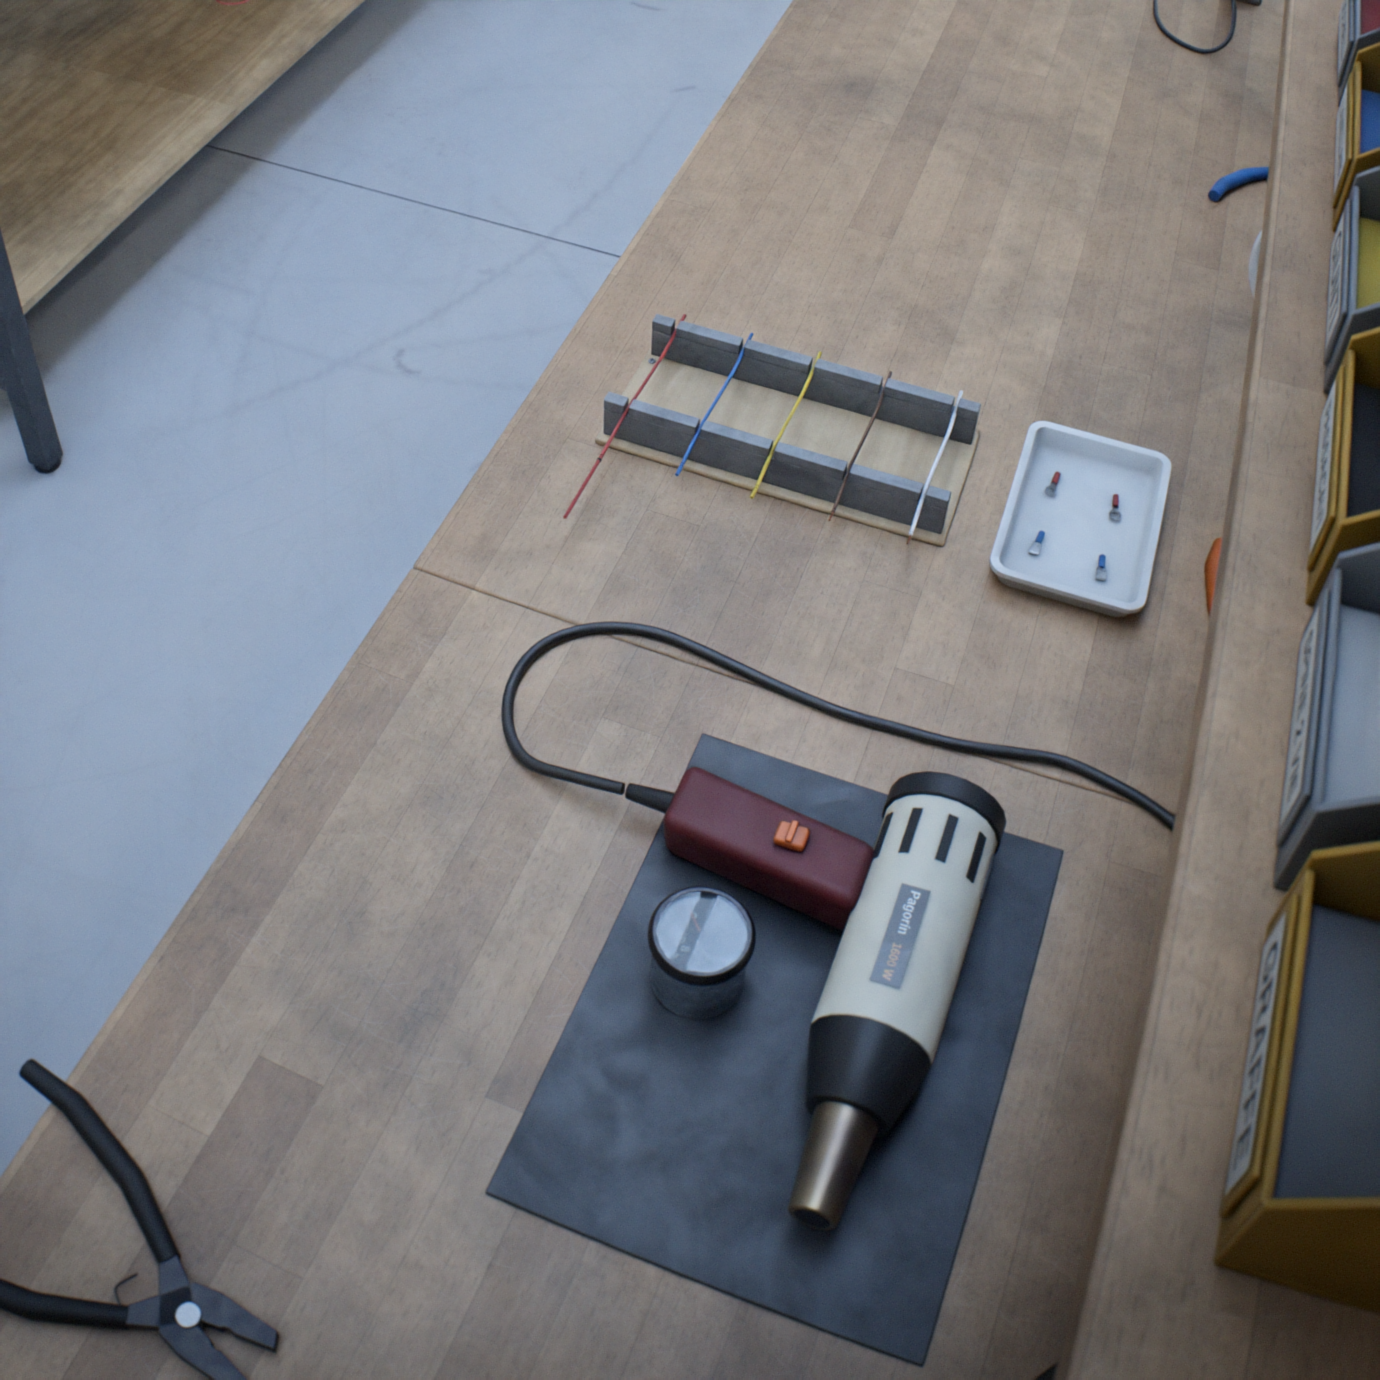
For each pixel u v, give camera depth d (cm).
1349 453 52.7
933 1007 74.9
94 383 251.9
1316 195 71.7
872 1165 73.3
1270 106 153.4
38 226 249.1
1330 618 47.0
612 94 322.4
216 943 83.1
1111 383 120.6
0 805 188.7
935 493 106.0
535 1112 75.6
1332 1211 31.3
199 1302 66.5
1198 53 161.4
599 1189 72.4
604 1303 68.1
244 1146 73.9
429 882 86.7
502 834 89.3
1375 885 39.3
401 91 322.7
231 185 296.1
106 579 219.2
